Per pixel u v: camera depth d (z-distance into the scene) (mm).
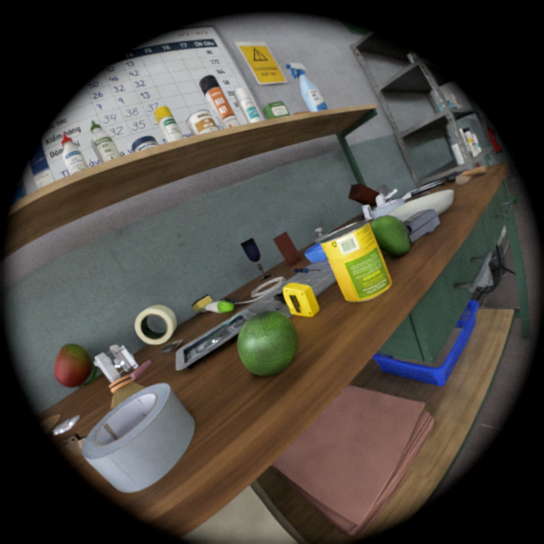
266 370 241
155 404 234
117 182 604
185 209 896
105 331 745
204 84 717
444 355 982
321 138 1270
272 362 234
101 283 746
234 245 988
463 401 757
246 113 783
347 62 1460
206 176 942
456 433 670
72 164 503
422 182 1677
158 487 187
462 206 530
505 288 1385
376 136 1534
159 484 190
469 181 756
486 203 546
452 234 412
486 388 748
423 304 397
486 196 553
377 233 445
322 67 1325
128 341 778
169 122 646
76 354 626
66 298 691
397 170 1630
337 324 319
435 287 422
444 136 2167
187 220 898
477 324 1044
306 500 691
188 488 175
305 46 1270
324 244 343
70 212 601
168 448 208
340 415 894
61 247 689
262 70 1094
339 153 1334
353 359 263
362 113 1069
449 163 1957
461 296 484
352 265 329
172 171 731
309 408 230
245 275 1006
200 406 288
